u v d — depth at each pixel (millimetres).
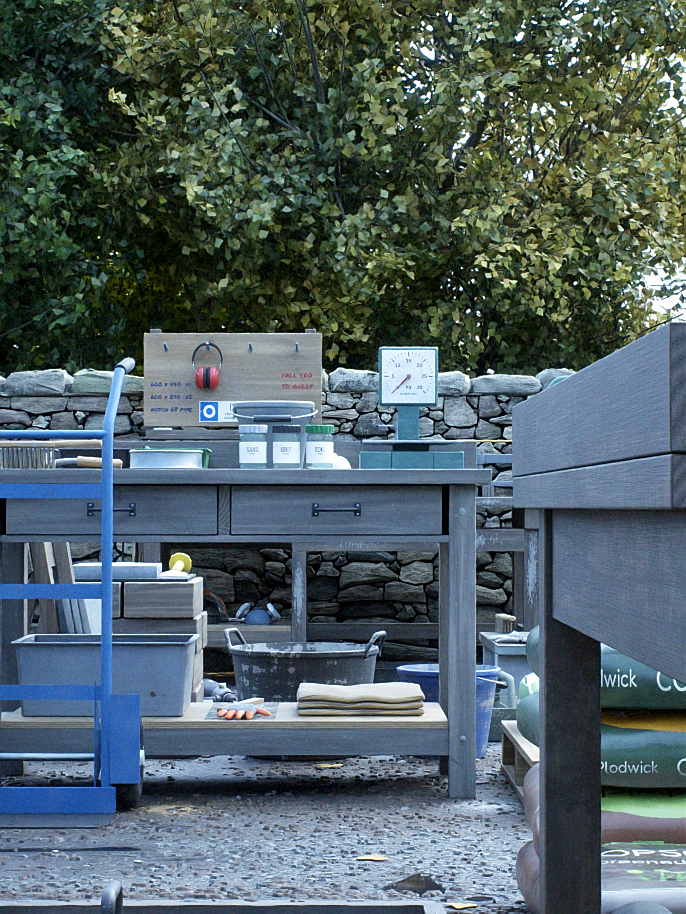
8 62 33524
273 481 5713
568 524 2508
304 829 5170
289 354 9861
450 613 5736
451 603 5737
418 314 34088
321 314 33659
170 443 6313
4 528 6012
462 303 33901
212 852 4827
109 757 5410
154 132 32992
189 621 7579
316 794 5797
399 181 33743
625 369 1729
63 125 32882
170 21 34427
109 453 5425
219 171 31570
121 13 33709
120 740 5393
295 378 9859
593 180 33884
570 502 2131
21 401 10144
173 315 39573
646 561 1891
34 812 5398
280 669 6523
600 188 34342
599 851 2684
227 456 6313
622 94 39256
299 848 4884
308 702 5873
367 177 35675
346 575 10071
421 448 6016
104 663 5412
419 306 34745
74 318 32017
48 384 10148
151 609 7563
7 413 10134
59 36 33137
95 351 36151
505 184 33607
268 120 34465
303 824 5251
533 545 9215
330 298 33990
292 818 5352
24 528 5742
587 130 36161
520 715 4104
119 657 5832
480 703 6587
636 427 1667
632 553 1978
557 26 31750
